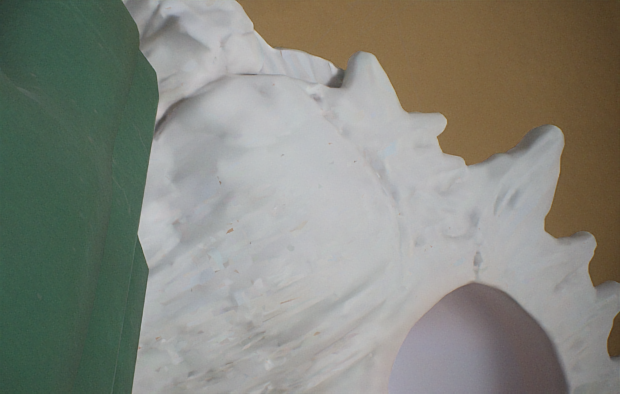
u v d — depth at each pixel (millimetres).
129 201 75
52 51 76
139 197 77
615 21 163
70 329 60
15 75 73
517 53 162
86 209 67
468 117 162
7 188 62
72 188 67
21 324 57
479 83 162
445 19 161
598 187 164
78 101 75
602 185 164
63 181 66
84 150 71
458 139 162
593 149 164
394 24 160
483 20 161
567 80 163
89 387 62
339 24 160
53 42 77
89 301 63
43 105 70
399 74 161
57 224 64
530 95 162
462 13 161
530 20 162
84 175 69
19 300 58
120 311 68
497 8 161
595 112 163
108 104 78
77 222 66
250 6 159
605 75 163
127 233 73
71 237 64
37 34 77
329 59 160
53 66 75
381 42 160
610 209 164
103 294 67
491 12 161
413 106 161
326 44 160
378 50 160
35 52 75
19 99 67
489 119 162
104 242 68
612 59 163
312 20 159
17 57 75
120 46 83
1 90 66
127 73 82
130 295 70
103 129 76
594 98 163
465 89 162
